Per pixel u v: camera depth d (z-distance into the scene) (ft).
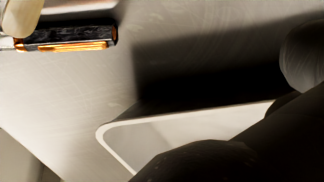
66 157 2.097
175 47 1.582
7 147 8.221
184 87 1.711
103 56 1.645
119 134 1.786
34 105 1.868
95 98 1.802
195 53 1.592
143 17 1.507
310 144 0.248
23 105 1.875
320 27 0.452
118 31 1.559
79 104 1.836
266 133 0.258
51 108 1.871
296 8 1.424
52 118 1.914
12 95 1.840
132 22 1.526
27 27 1.262
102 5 1.491
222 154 0.246
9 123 1.967
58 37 1.541
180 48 1.583
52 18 1.548
